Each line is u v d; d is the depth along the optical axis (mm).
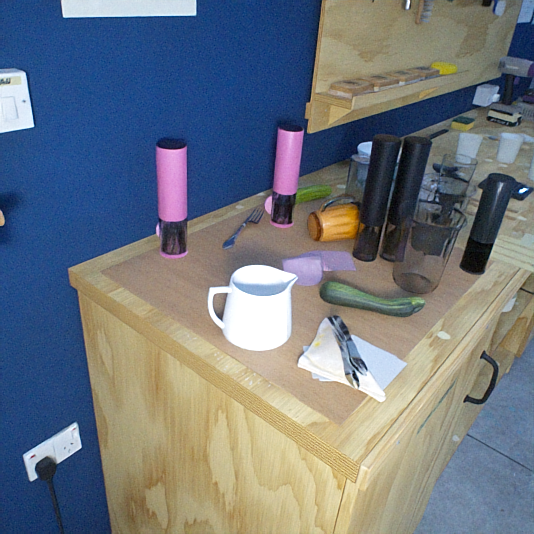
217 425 784
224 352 738
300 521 733
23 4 681
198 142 1034
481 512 1563
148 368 862
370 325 821
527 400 2003
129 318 820
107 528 1307
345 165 1495
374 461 597
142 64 861
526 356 2242
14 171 759
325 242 1057
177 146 856
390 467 742
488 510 1571
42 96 749
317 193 1220
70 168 830
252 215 1141
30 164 774
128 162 916
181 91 949
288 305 744
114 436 1070
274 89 1157
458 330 834
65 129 797
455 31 1744
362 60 1346
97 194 890
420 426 807
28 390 937
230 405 740
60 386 995
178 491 964
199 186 1086
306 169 1394
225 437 782
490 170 1565
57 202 835
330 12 1159
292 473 702
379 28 1351
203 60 962
